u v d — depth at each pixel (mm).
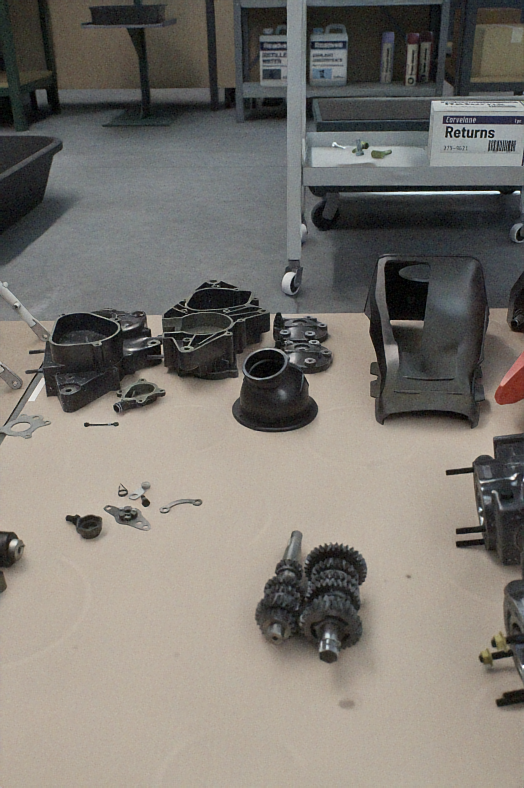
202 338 1344
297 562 860
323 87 3859
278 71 3865
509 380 1134
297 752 690
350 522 982
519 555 876
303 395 1195
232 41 4065
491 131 1668
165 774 673
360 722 717
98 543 954
